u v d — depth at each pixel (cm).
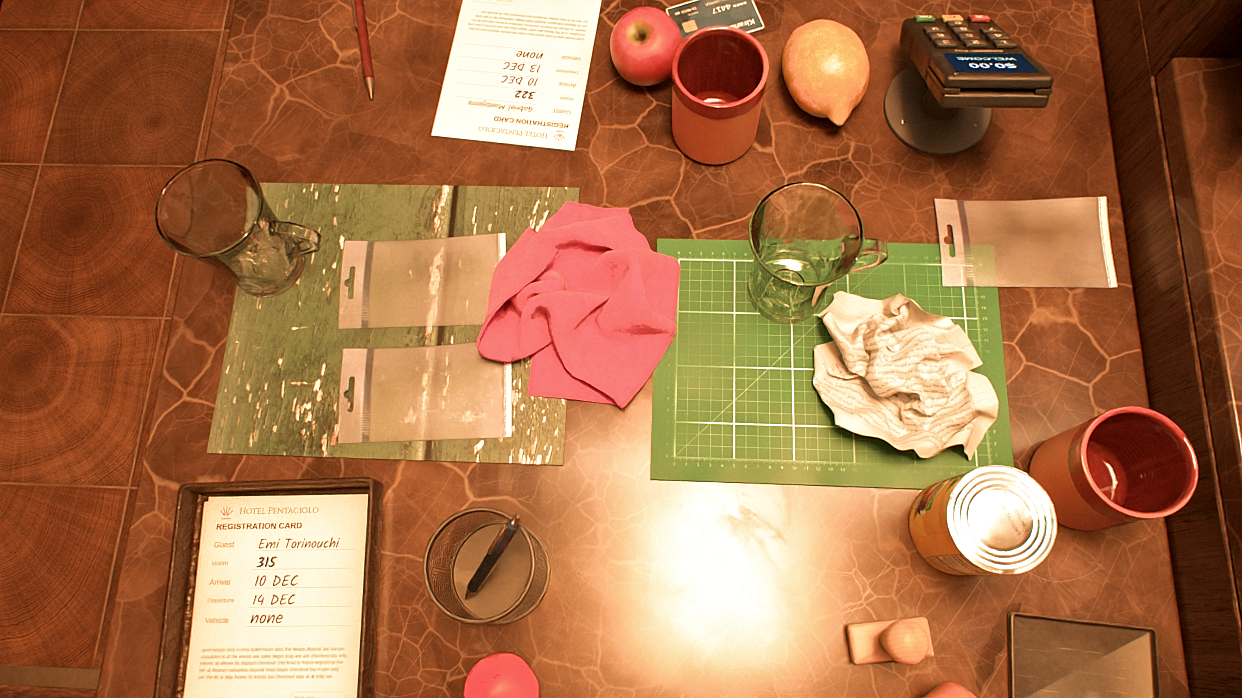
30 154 181.5
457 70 88.5
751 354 78.0
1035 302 78.5
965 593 71.5
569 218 82.1
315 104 88.2
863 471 74.5
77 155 180.8
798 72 80.4
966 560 63.1
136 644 73.5
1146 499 68.2
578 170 84.6
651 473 75.3
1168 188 73.8
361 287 81.8
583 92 87.0
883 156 83.4
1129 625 69.3
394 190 84.6
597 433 76.9
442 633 72.5
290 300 81.8
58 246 174.8
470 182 84.8
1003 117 84.0
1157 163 75.5
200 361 80.7
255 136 87.5
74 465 161.3
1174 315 72.3
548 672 71.2
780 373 77.4
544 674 71.2
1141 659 69.1
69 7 192.1
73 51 188.6
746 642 71.2
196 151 179.7
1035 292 78.7
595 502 75.1
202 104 183.0
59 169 180.1
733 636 71.4
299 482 73.8
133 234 174.8
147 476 77.7
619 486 75.4
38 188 179.0
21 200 178.4
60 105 184.7
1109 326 77.5
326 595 73.3
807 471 74.7
